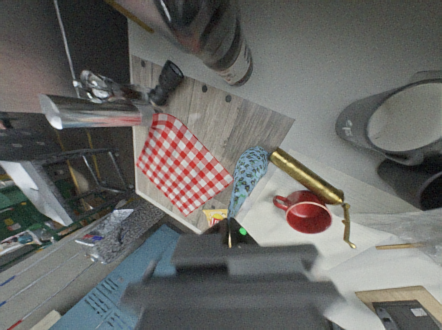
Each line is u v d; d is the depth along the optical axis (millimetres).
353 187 257
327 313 59
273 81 240
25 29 294
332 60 200
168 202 526
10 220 2377
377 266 301
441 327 258
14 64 302
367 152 228
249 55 203
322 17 187
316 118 237
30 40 306
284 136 267
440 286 266
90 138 1909
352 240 300
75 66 386
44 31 316
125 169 1878
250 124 284
